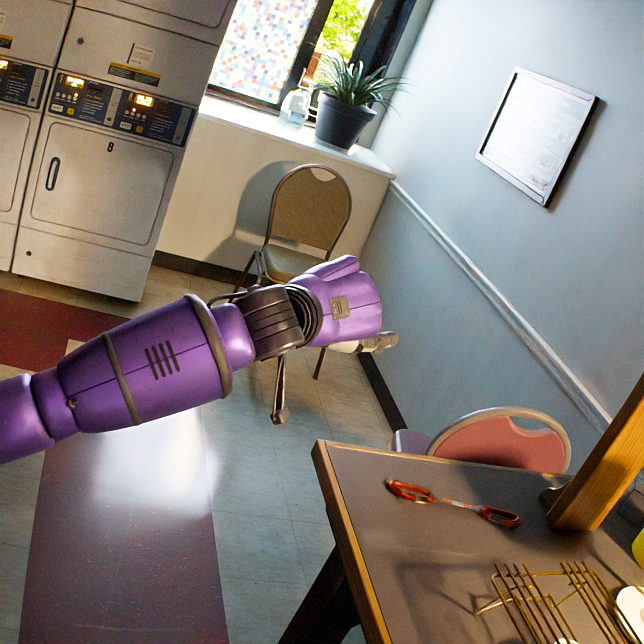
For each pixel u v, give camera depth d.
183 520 2.129
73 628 1.583
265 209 3.722
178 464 2.368
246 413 2.826
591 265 2.111
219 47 2.670
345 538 1.025
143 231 3.019
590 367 2.017
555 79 2.484
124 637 1.629
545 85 2.524
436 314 3.019
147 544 1.970
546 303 2.299
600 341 1.999
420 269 3.258
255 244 3.819
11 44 2.436
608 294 2.007
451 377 2.784
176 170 2.910
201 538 2.089
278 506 2.379
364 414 3.193
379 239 3.800
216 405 2.792
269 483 2.476
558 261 2.281
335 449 1.221
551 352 2.191
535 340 2.280
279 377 0.929
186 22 2.578
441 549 1.071
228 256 3.820
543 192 2.422
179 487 2.263
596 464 1.170
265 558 2.120
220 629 1.788
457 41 3.384
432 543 1.077
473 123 3.055
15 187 2.780
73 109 2.655
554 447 1.709
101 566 1.816
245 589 1.965
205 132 3.416
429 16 3.808
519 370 2.364
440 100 3.438
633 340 1.863
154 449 2.386
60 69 2.563
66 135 2.701
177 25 2.576
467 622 0.932
